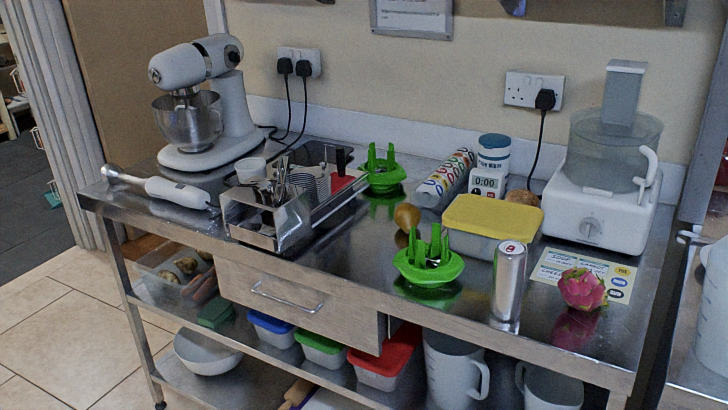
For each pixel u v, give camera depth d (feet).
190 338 6.665
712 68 4.137
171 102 5.832
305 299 4.341
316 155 5.690
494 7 4.745
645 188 4.039
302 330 4.929
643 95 4.455
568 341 3.336
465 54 5.053
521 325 3.474
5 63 15.342
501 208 4.158
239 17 6.172
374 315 4.025
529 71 4.819
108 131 9.235
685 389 2.991
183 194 4.855
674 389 3.020
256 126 6.637
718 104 3.967
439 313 3.646
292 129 6.453
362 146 5.993
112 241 5.680
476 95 5.169
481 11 4.815
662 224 4.415
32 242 10.313
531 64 4.795
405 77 5.459
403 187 5.136
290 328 4.987
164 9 9.560
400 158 5.689
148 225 4.939
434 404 4.529
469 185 4.882
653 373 4.783
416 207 4.452
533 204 4.633
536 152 5.086
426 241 4.340
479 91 5.138
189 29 10.078
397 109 5.661
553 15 4.537
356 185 4.877
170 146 5.897
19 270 9.529
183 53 5.285
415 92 5.475
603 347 3.281
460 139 5.419
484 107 5.181
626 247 3.977
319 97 6.092
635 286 3.758
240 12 6.135
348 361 4.632
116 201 5.124
